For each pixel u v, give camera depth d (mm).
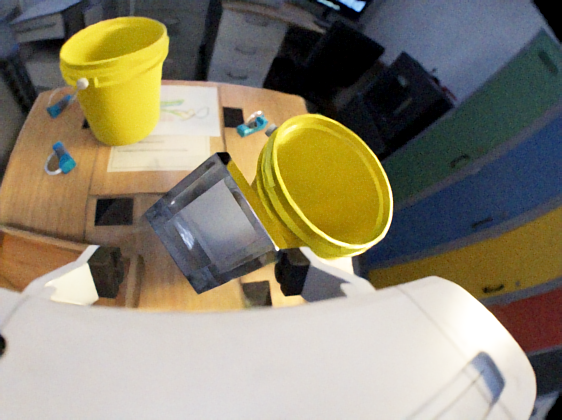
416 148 888
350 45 946
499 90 352
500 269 455
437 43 790
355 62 1071
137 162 367
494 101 399
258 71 1336
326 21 1143
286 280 92
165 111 422
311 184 368
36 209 278
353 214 296
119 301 276
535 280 266
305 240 202
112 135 328
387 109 1065
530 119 242
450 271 717
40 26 367
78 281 64
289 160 327
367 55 993
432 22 733
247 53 1140
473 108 519
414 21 875
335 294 79
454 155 678
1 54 402
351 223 293
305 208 414
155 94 317
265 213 131
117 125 308
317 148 298
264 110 504
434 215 820
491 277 496
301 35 1508
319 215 381
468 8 376
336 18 1334
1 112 626
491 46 394
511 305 364
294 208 187
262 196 225
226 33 1013
